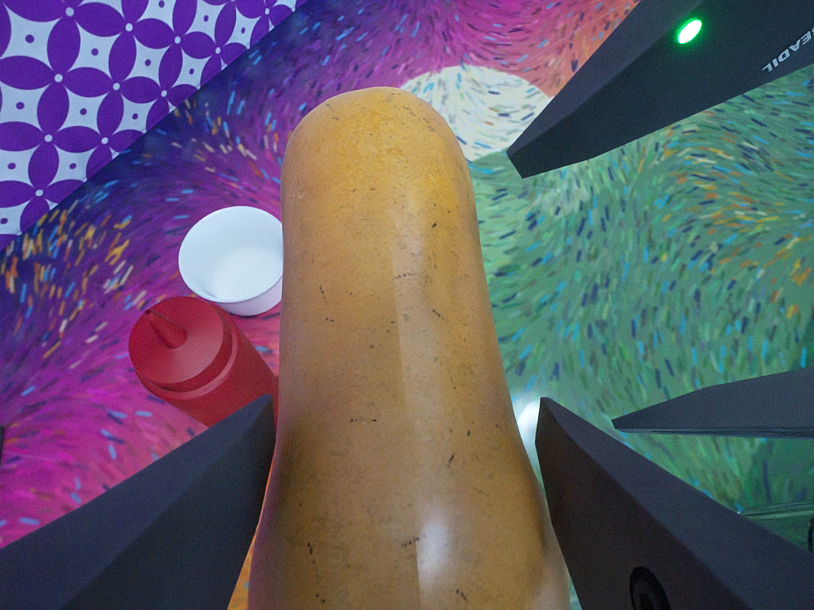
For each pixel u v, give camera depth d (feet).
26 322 1.487
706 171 1.744
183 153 1.735
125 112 1.663
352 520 0.264
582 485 0.259
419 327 0.316
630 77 0.334
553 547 0.293
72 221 1.623
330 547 0.262
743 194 1.709
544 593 0.271
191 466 0.233
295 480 0.296
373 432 0.287
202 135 1.766
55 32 1.365
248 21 1.863
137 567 0.185
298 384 0.328
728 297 1.558
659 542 0.200
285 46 1.940
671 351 1.487
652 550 0.204
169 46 1.660
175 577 0.211
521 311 1.528
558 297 1.548
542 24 2.011
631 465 0.242
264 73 1.884
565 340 1.494
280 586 0.269
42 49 1.362
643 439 1.386
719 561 0.178
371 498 0.268
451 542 0.257
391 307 0.320
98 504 0.203
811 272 1.597
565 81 1.895
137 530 0.188
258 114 1.807
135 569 0.184
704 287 1.570
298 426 0.315
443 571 0.251
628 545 0.221
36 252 1.577
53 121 1.490
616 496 0.228
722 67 0.359
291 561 0.270
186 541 0.217
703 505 0.210
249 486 0.277
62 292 1.526
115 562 0.173
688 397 0.268
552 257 1.602
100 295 1.524
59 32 1.373
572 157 0.385
